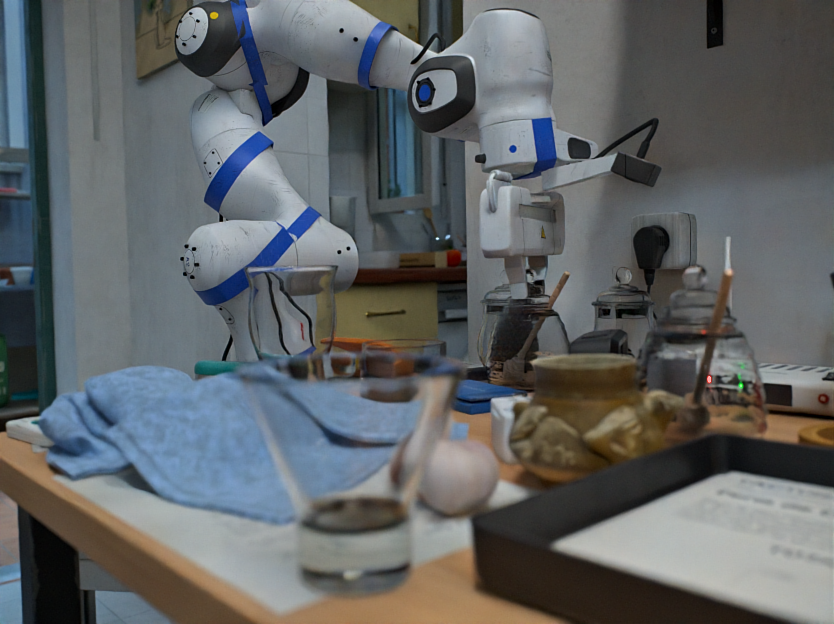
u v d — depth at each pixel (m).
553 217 0.934
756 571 0.327
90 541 0.454
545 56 0.845
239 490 0.475
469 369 0.902
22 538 0.676
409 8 2.595
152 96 2.148
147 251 2.219
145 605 2.086
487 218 0.796
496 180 0.795
